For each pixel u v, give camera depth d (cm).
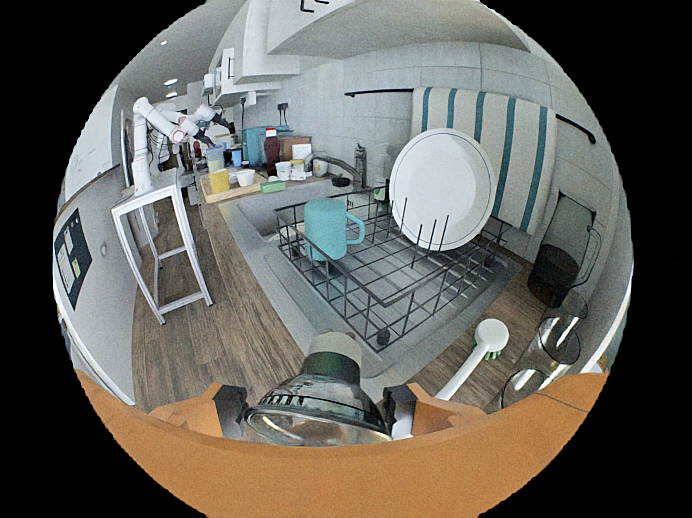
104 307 93.2
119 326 108.0
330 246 43.4
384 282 43.7
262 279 43.2
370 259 50.1
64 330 32.1
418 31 39.2
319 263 45.1
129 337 118.7
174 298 163.6
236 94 122.5
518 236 49.7
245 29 73.3
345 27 41.7
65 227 49.9
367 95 75.3
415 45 50.0
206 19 111.1
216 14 108.9
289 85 117.9
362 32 45.3
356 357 10.6
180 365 114.2
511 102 34.0
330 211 40.3
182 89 432.3
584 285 34.9
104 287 100.8
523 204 41.2
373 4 26.5
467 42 36.9
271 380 26.5
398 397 8.2
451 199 45.1
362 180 81.7
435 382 26.1
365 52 66.3
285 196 89.2
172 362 114.6
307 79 101.4
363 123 82.8
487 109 39.4
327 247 43.4
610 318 14.9
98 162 188.3
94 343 65.0
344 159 100.4
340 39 52.1
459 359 28.6
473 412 6.1
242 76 91.2
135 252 190.6
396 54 57.0
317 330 33.8
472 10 17.1
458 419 5.9
